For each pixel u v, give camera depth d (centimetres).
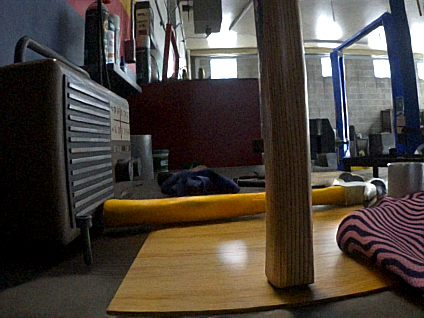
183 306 17.0
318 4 682.0
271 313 16.1
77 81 29.8
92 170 33.5
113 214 33.9
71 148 27.5
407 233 21.7
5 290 18.0
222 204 36.4
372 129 1092.4
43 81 25.3
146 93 135.8
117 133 45.8
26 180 25.4
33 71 25.3
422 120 1096.0
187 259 24.7
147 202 35.3
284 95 17.7
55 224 25.7
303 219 17.9
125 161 44.5
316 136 102.8
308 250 17.9
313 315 15.3
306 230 17.9
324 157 1090.8
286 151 17.8
